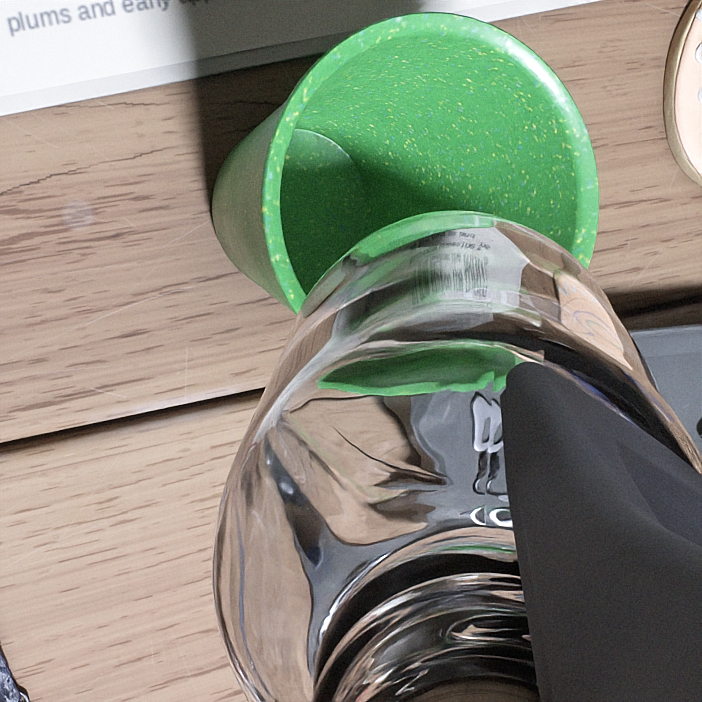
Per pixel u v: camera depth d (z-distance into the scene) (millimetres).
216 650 392
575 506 61
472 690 68
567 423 71
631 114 432
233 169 341
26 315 362
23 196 359
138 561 380
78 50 358
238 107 380
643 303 441
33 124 358
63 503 370
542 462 68
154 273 375
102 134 365
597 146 428
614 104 429
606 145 429
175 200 375
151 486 380
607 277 434
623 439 76
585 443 67
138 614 382
